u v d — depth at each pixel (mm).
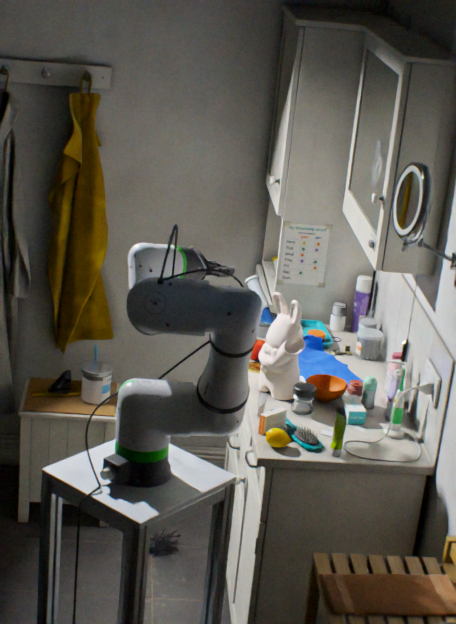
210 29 4116
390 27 3708
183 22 4101
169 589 3944
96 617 3752
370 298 4095
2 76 4107
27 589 3857
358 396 3497
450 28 3266
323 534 3176
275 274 4253
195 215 4349
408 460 3124
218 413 2836
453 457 2962
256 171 4306
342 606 2532
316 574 2680
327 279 3991
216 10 4094
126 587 2842
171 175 4291
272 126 4206
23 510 4230
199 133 4243
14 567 3970
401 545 3204
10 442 4612
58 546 3033
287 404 3396
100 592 3886
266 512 3143
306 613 2786
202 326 2567
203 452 4678
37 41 4091
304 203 3893
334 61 3736
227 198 4334
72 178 4159
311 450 3128
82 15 4070
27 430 4119
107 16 4077
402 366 3331
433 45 3326
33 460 4168
